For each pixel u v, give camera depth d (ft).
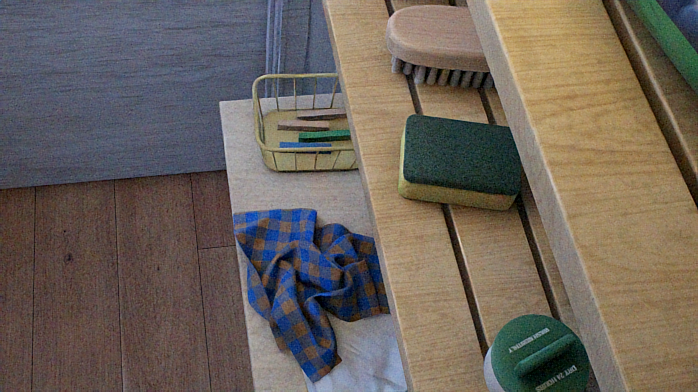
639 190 1.042
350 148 3.405
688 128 1.107
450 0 2.585
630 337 0.931
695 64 1.063
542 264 2.083
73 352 6.067
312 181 3.577
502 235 2.107
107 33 5.372
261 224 3.392
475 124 2.155
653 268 0.983
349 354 3.170
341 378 3.116
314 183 3.573
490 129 2.152
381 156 2.195
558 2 1.208
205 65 5.818
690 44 1.061
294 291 3.159
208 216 6.801
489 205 2.122
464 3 2.538
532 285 2.040
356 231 3.469
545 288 2.079
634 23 1.203
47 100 5.841
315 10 5.239
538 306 2.011
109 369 6.030
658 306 0.956
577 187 1.034
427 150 2.093
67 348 6.078
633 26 1.199
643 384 0.902
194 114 6.285
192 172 6.977
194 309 6.354
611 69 1.148
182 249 6.614
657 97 1.141
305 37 5.372
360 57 2.373
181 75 5.865
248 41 5.681
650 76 1.155
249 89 6.140
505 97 1.155
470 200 2.109
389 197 2.129
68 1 5.074
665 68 1.161
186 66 5.791
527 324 1.857
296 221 3.431
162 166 6.816
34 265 6.396
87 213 6.689
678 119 1.113
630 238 1.002
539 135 1.071
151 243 6.611
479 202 2.114
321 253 3.353
